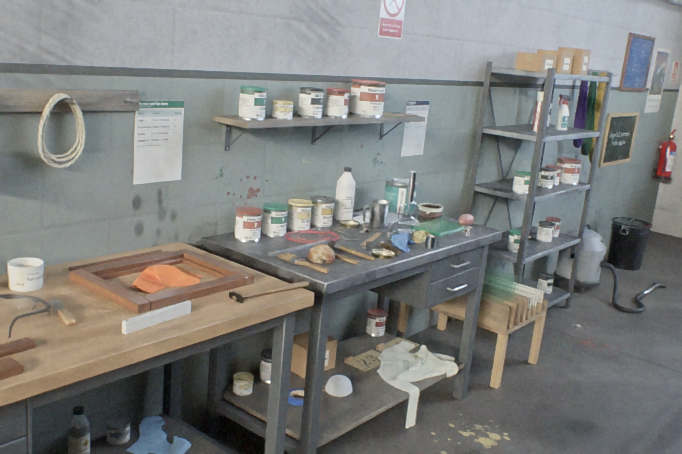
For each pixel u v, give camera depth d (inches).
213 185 113.82
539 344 162.91
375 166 146.03
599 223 259.13
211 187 113.59
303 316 139.21
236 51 111.14
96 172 97.23
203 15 104.82
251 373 131.29
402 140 151.24
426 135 157.96
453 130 166.26
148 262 96.30
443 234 128.88
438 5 150.05
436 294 125.58
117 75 96.29
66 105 90.94
